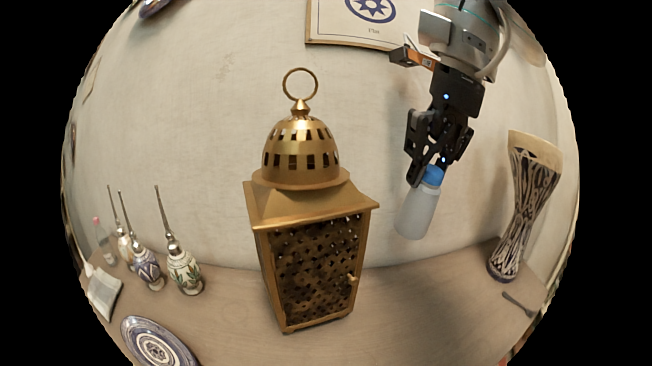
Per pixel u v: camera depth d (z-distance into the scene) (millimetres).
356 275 254
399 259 436
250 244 395
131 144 298
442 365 142
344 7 249
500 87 303
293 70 201
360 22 262
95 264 185
